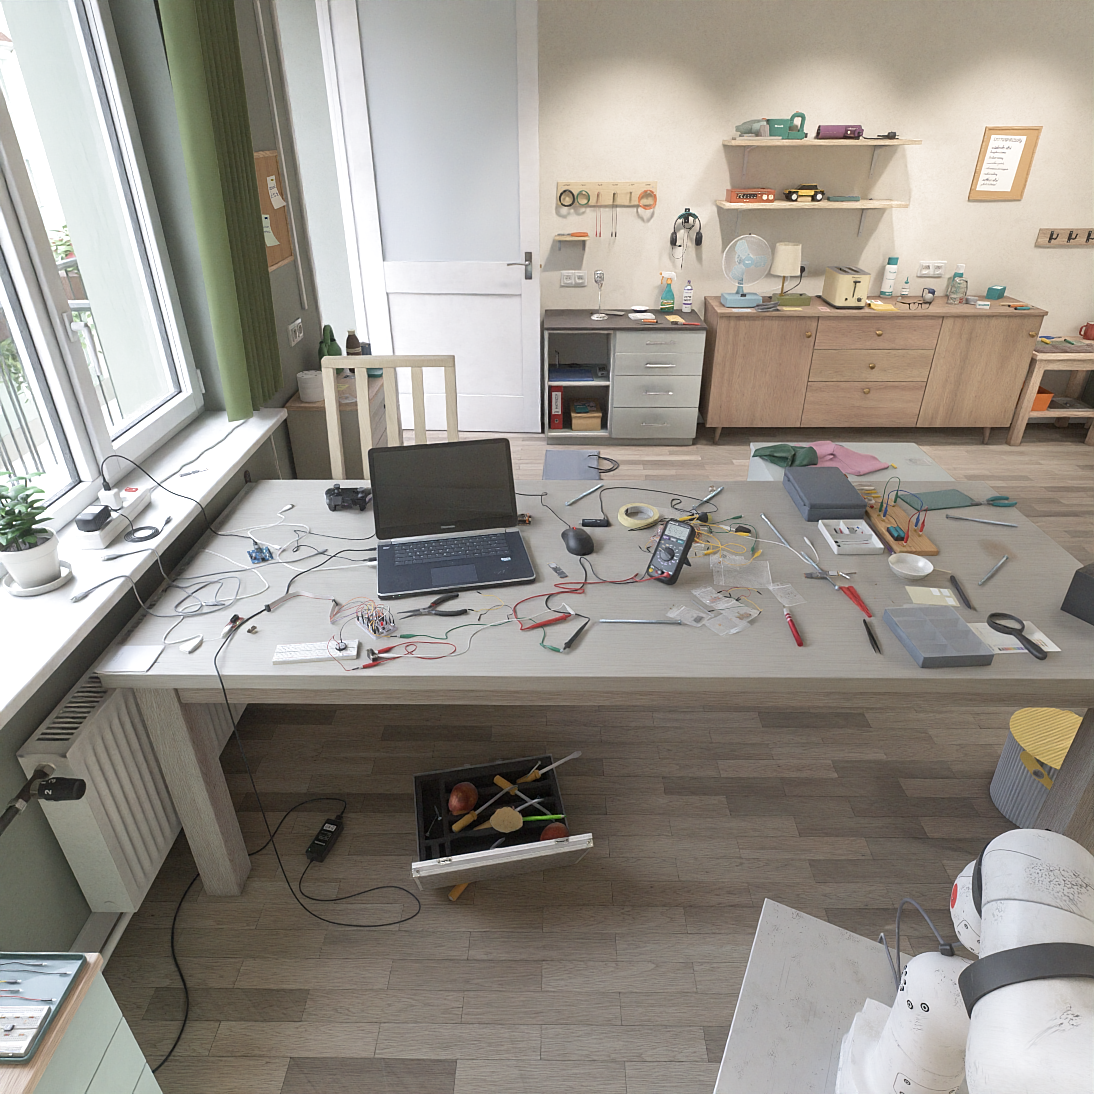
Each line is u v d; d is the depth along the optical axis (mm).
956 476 4092
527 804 2016
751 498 2170
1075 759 1693
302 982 1698
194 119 2038
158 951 1763
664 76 3914
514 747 2333
